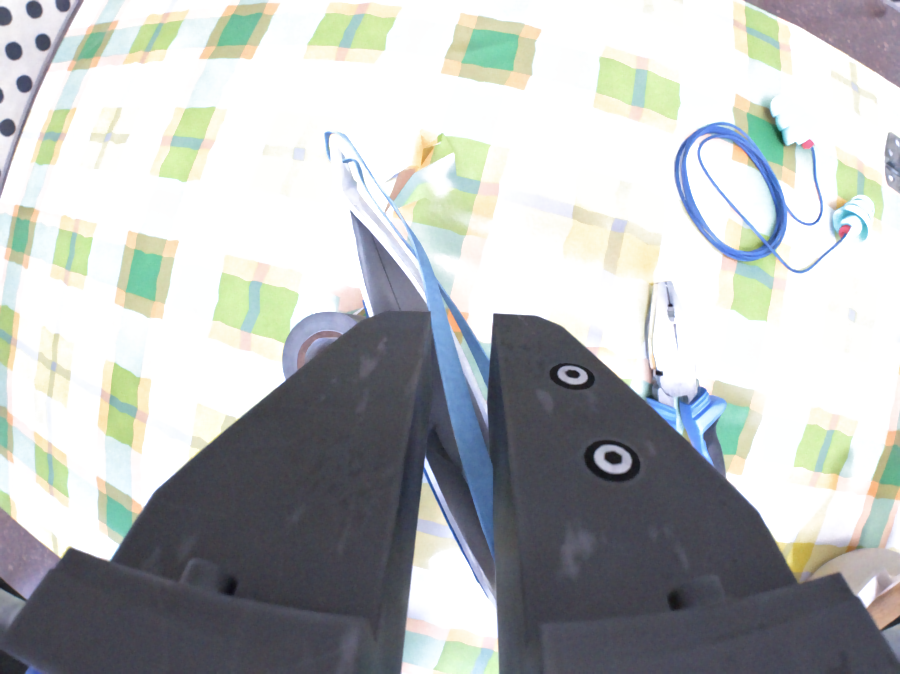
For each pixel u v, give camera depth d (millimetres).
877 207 215
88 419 251
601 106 230
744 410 221
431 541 234
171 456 245
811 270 220
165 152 250
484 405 123
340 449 55
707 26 226
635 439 58
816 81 219
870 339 216
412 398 66
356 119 240
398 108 238
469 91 235
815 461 218
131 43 255
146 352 248
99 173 254
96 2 262
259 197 243
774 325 222
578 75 231
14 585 264
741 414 222
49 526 257
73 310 254
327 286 238
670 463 53
